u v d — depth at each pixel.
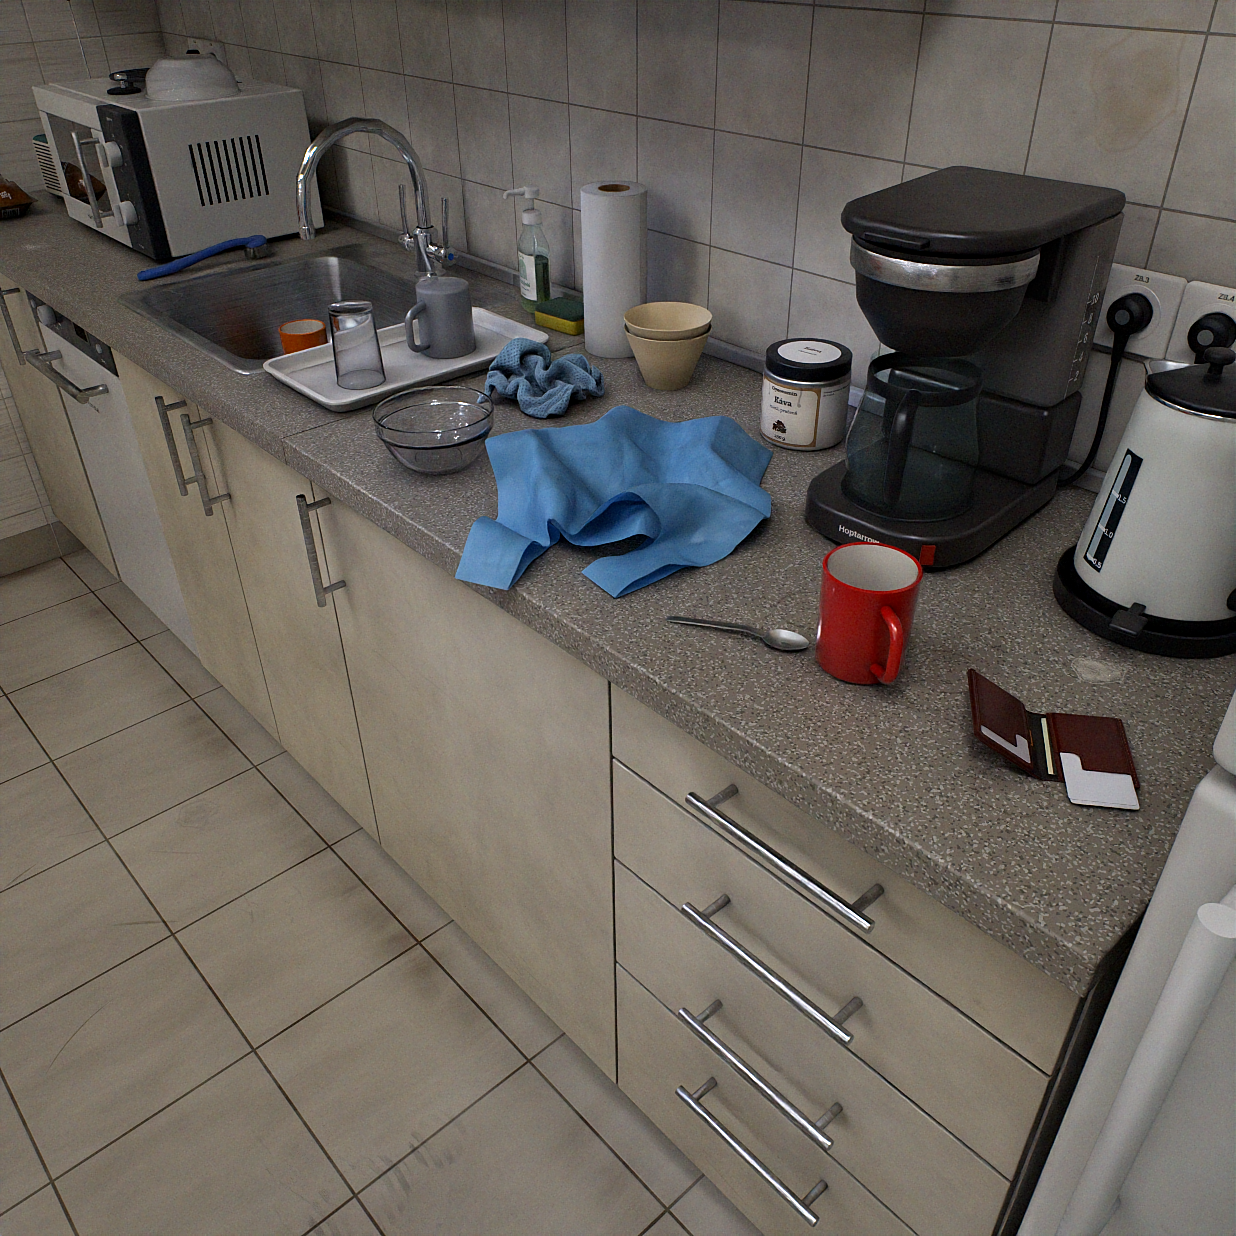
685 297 1.570
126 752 2.211
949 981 0.848
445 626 1.288
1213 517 0.880
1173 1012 0.547
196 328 1.901
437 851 1.615
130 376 1.840
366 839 2.000
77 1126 1.538
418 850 1.679
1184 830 0.574
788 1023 1.054
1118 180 1.060
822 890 0.860
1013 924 0.714
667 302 1.473
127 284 1.876
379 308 1.962
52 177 2.367
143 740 2.242
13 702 2.353
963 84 1.139
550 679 1.144
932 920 0.835
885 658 0.891
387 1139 1.517
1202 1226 0.672
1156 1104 0.587
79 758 2.197
